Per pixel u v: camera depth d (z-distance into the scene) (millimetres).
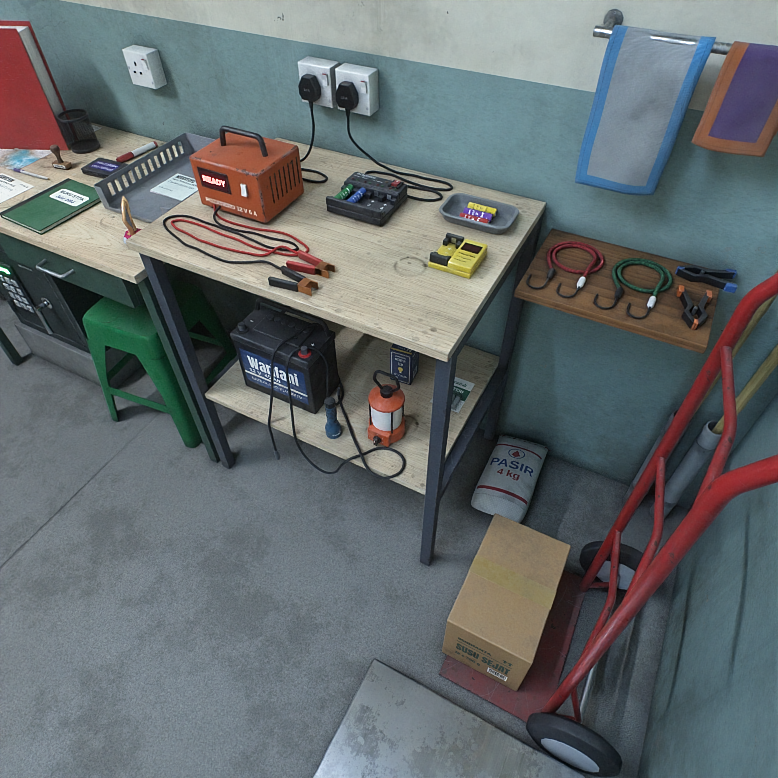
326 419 1495
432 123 1275
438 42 1152
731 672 988
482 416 1521
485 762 1212
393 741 1240
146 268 1252
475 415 1522
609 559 1436
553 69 1085
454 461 1422
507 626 1260
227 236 1181
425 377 1594
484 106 1194
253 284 1077
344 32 1231
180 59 1489
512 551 1381
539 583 1325
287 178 1212
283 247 1143
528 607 1288
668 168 1105
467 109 1216
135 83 1559
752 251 1134
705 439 1402
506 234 1183
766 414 1330
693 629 1262
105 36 1558
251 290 1088
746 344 1271
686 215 1148
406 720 1267
